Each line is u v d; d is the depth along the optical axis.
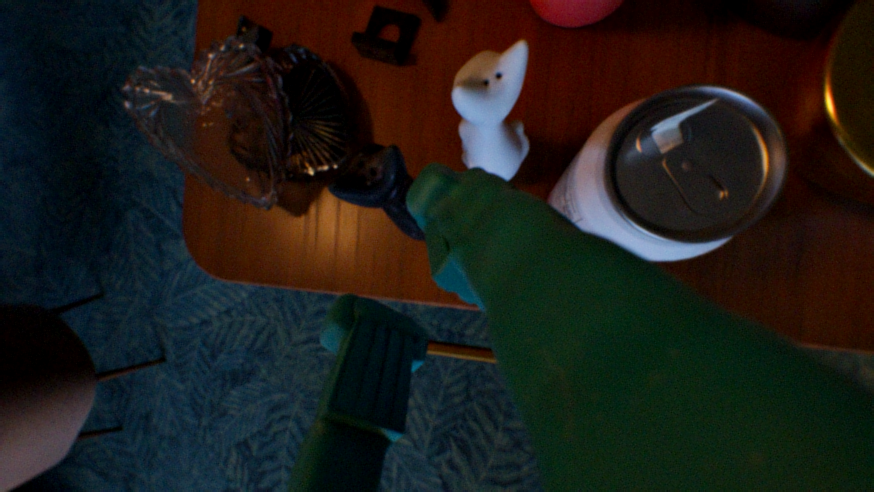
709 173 0.100
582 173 0.119
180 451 1.398
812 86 0.141
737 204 0.099
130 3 1.498
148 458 1.436
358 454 0.069
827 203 0.191
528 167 0.228
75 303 1.403
